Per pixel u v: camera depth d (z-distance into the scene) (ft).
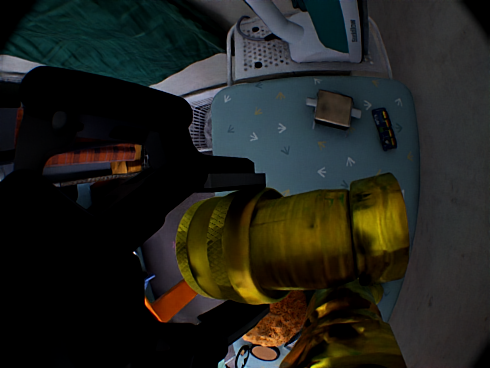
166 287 5.473
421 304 0.627
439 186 0.636
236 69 1.064
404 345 0.626
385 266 0.177
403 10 0.490
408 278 0.884
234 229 0.266
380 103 0.763
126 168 3.063
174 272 5.203
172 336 0.204
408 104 0.700
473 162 0.354
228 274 0.259
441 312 0.424
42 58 0.676
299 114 0.919
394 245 0.170
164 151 0.198
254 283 0.250
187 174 0.203
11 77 0.657
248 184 0.285
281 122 0.955
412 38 0.553
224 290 0.276
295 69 0.951
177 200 0.193
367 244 0.189
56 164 1.584
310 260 0.224
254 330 0.754
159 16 1.002
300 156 0.947
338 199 0.239
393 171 0.790
